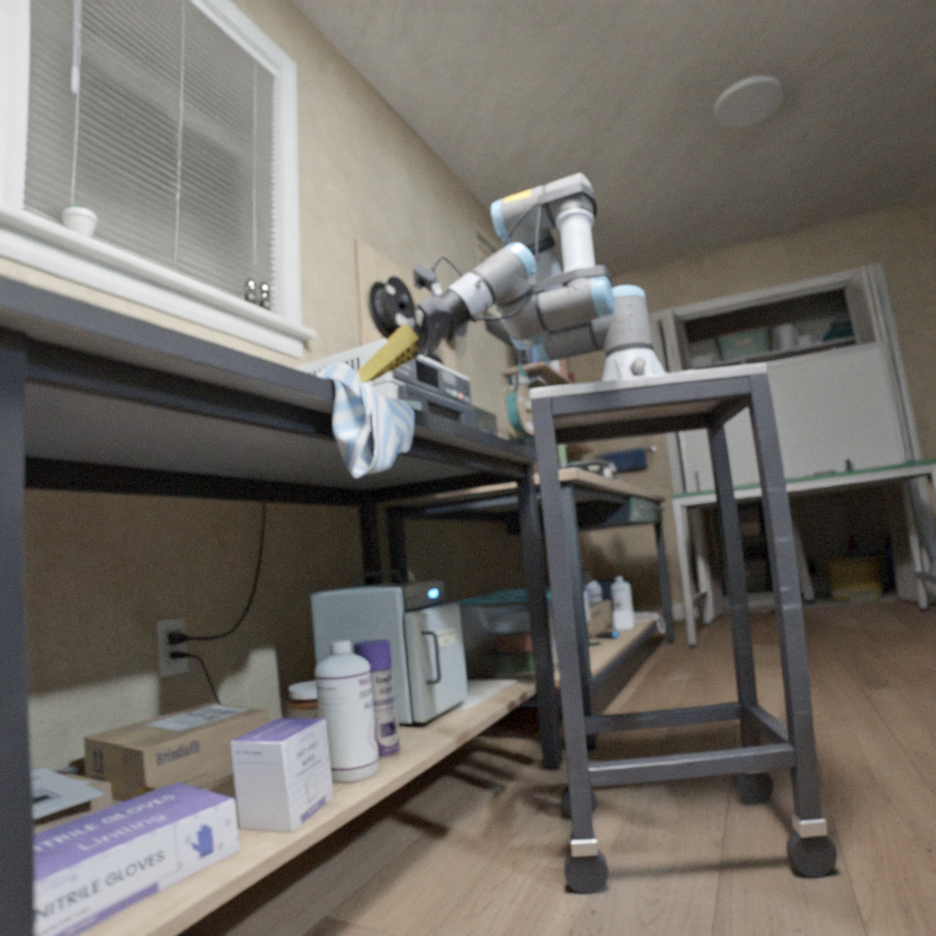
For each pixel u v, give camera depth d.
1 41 0.977
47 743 0.918
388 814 1.259
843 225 3.553
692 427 1.193
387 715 1.007
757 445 0.923
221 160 1.498
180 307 1.285
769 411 0.912
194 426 0.829
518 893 0.898
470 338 2.767
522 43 2.094
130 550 1.118
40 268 1.007
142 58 1.274
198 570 1.260
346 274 1.924
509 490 1.755
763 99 2.422
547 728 1.441
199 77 1.441
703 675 2.234
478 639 2.417
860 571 3.648
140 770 0.824
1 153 0.954
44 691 0.928
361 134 2.121
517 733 1.784
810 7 1.994
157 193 1.297
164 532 1.196
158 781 0.833
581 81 2.311
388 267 2.144
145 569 1.142
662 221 3.497
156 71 1.315
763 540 4.367
